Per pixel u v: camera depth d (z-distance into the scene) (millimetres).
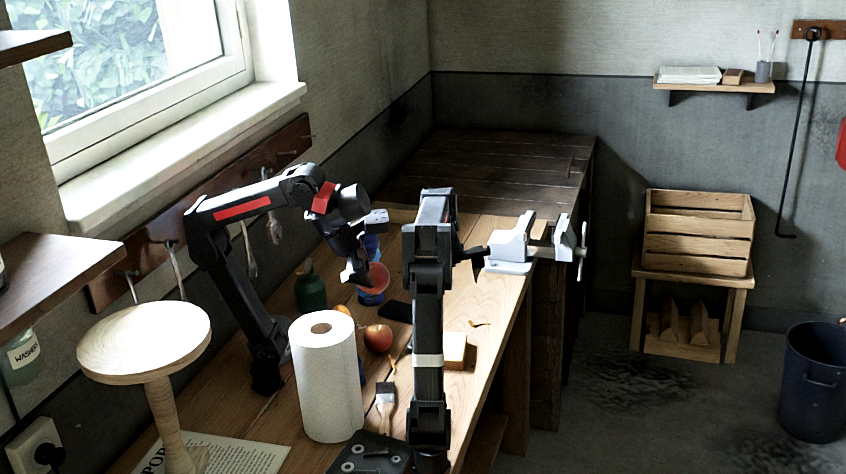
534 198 2471
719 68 2749
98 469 1388
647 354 3066
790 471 2428
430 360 1294
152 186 1423
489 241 2016
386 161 2727
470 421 1468
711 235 3012
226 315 1775
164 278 1532
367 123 2516
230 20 1903
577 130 3038
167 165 1468
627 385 2894
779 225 2881
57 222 1237
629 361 3032
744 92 2757
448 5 2985
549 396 2616
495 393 2691
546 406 2641
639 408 2767
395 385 1587
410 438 1330
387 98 2676
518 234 1937
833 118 2692
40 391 1234
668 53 2786
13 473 1192
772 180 2865
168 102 1695
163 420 1226
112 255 1085
